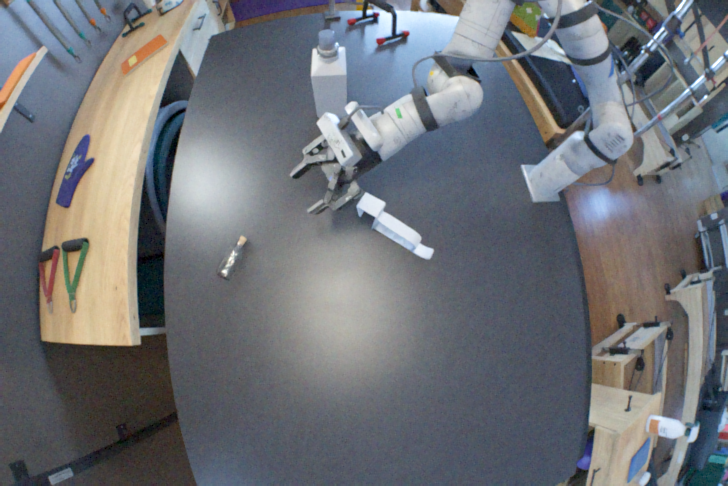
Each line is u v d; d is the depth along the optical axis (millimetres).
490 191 604
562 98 872
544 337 518
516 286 549
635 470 332
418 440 475
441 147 632
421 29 762
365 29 756
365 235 580
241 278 561
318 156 454
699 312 786
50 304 448
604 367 876
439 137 639
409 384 507
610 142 320
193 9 745
